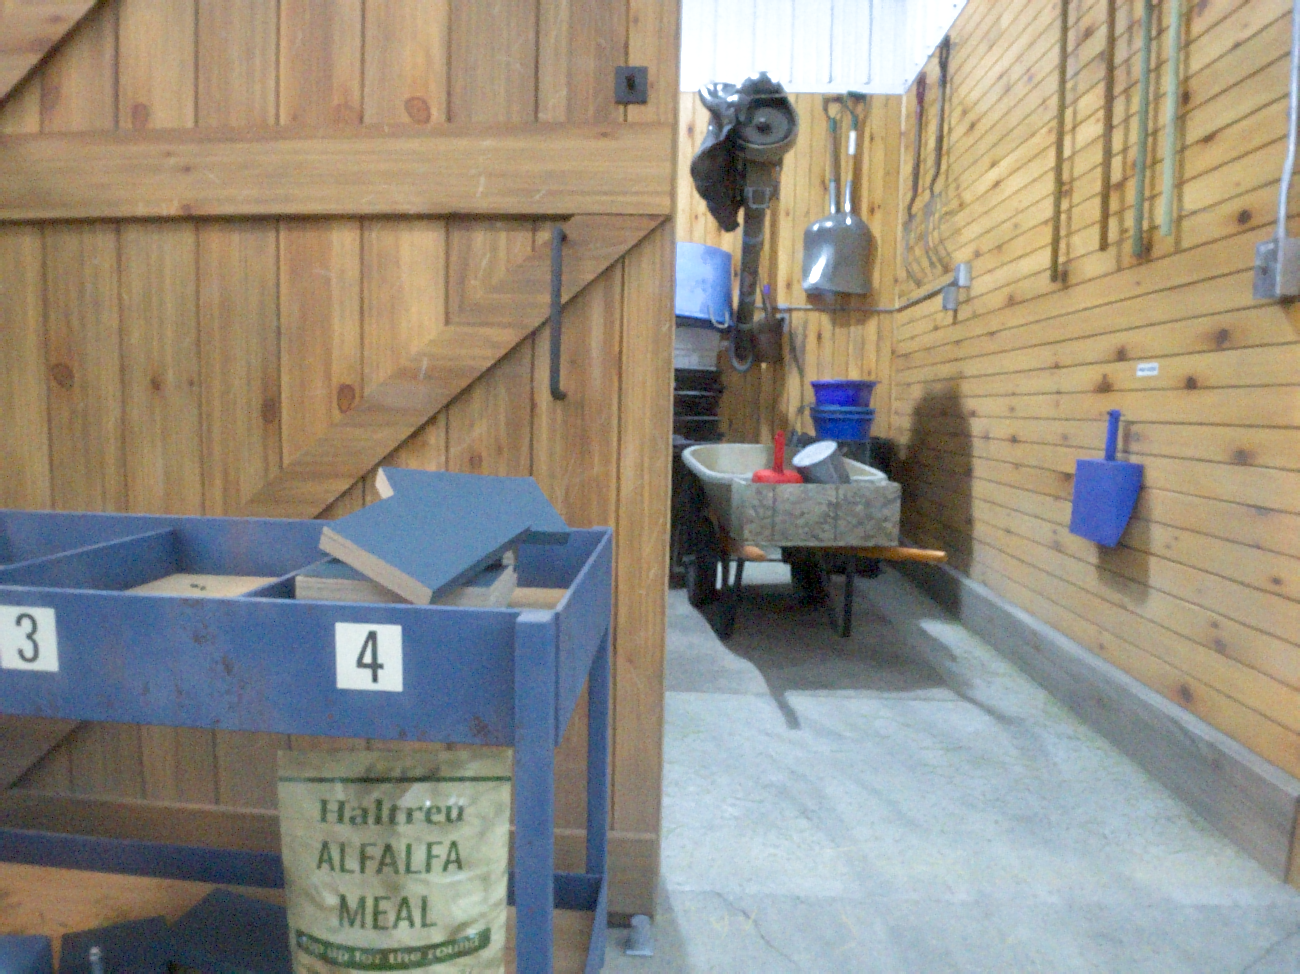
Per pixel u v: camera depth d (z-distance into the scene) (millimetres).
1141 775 1985
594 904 1039
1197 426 1905
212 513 1327
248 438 1311
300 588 730
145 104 1265
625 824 1343
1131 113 2216
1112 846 1649
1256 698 1663
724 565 3346
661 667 1314
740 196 3953
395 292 1275
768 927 1380
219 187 1254
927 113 4270
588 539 991
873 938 1352
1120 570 2244
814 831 1709
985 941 1344
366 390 1293
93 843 1071
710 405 4516
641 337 1262
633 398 1272
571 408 1278
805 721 2325
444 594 677
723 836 1683
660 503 1286
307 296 1283
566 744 1334
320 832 809
